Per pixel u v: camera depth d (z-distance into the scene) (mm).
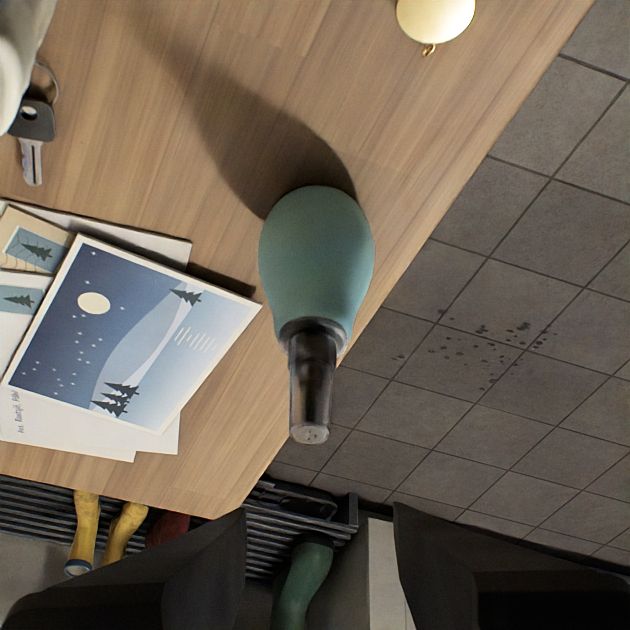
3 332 538
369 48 398
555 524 2401
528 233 1648
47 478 669
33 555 2347
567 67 1397
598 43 1367
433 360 1924
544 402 2017
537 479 2247
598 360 1904
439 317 1824
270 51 401
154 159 447
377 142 435
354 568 2288
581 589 164
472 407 2041
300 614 2316
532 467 2209
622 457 2161
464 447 2158
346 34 393
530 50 396
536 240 1660
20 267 500
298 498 2351
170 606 174
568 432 2096
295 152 441
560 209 1604
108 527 2310
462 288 1760
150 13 390
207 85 415
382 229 476
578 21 387
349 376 1975
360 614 2182
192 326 525
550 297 1770
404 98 416
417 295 1779
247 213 471
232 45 399
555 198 1586
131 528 2189
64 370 560
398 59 401
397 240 481
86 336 535
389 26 390
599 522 2383
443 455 2187
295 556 2267
